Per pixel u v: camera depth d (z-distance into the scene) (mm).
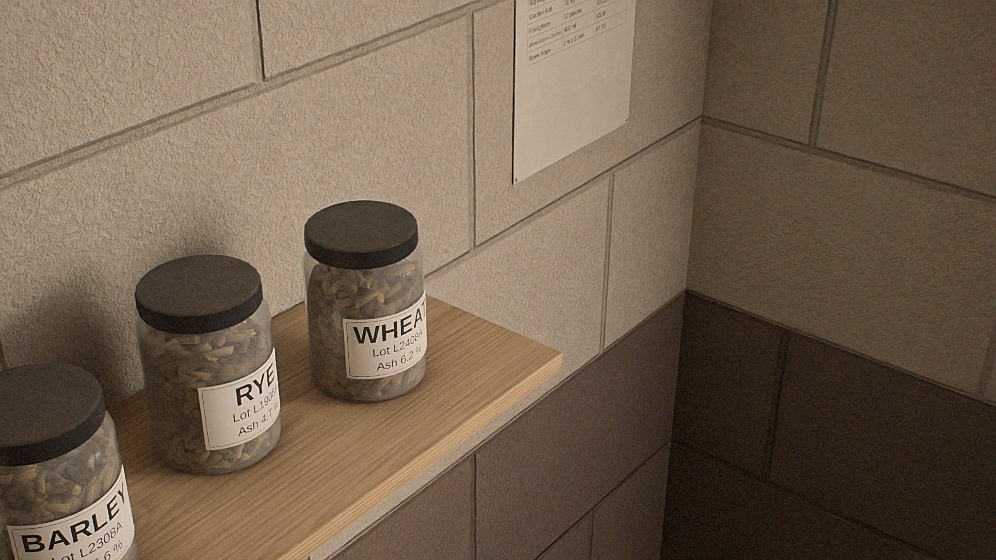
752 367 1650
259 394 847
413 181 1133
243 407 839
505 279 1309
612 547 1755
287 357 988
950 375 1468
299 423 913
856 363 1544
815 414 1615
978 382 1448
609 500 1696
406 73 1077
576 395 1520
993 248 1372
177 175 912
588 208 1399
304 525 816
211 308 802
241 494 843
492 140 1210
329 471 865
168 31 864
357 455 881
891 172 1414
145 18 845
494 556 1487
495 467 1420
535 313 1381
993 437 1464
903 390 1517
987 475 1489
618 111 1377
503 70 1188
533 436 1467
